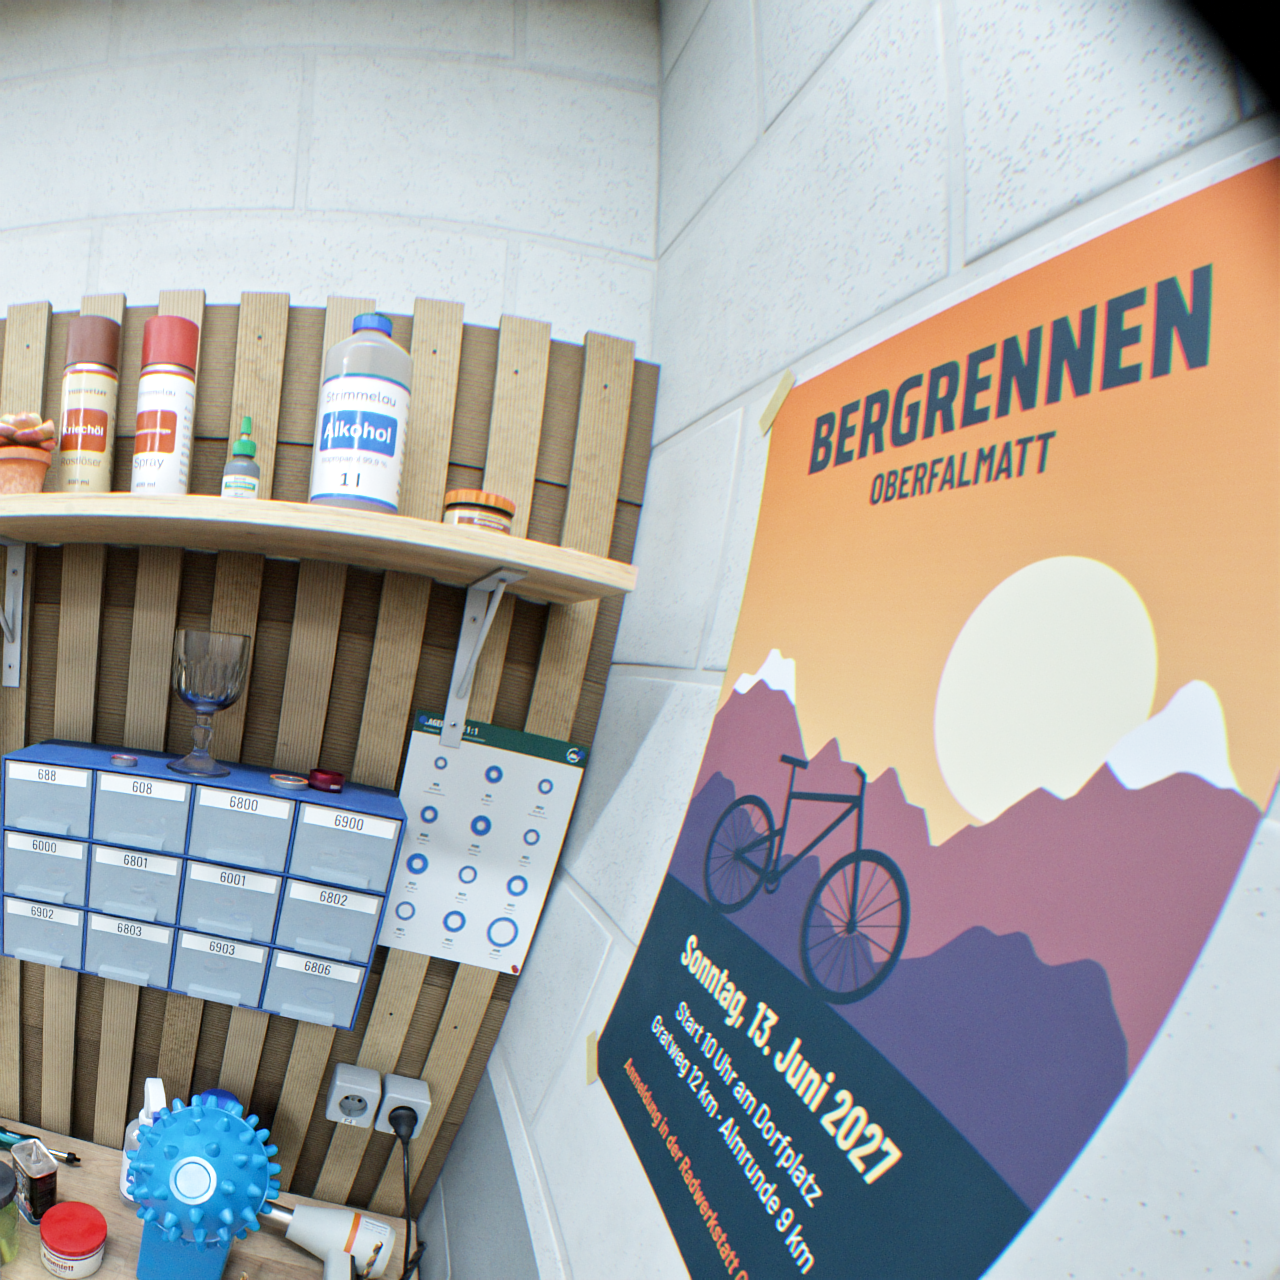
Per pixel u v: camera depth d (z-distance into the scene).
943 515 0.171
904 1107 0.205
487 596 0.624
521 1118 0.721
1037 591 0.127
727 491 0.375
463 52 0.350
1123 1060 0.099
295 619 0.706
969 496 0.152
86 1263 0.880
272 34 0.394
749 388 0.319
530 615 0.634
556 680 0.641
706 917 0.412
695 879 0.433
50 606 0.795
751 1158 0.314
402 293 0.534
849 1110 0.242
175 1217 0.747
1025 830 0.148
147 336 0.519
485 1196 0.769
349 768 0.777
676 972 0.445
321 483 0.540
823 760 0.288
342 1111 0.920
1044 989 0.137
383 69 0.390
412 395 0.553
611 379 0.473
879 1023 0.231
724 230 0.289
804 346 0.244
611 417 0.493
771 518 0.321
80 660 0.802
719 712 0.408
